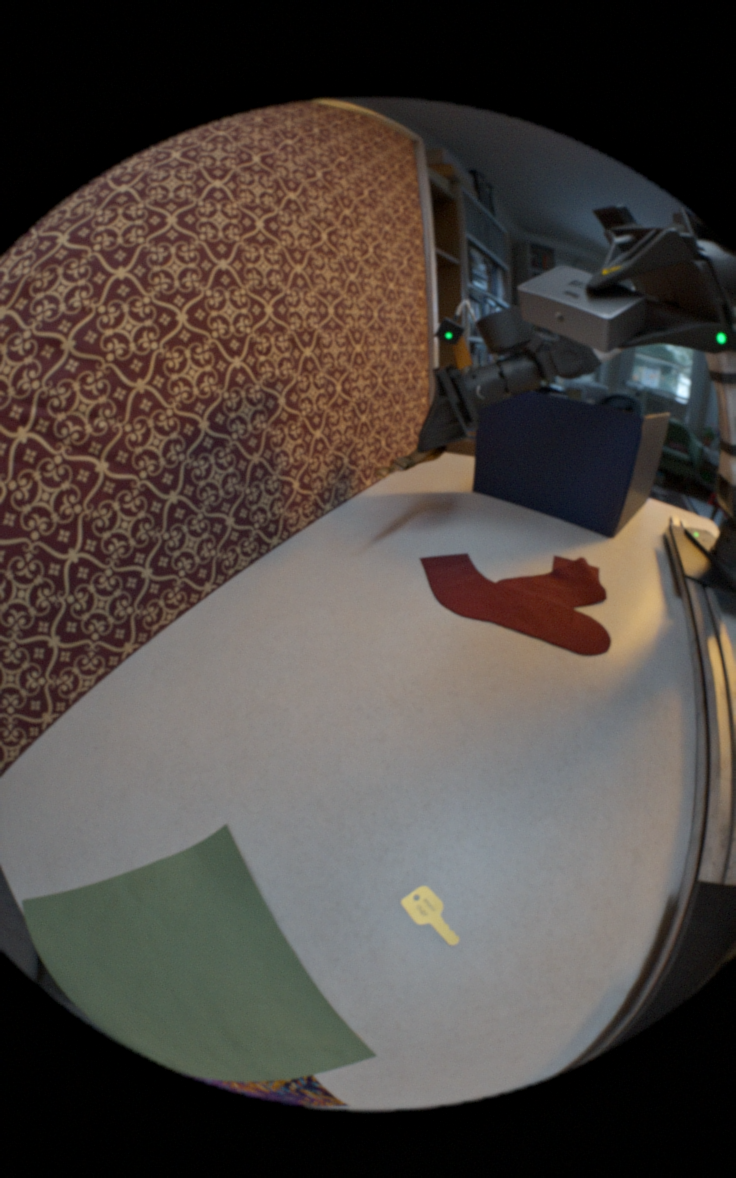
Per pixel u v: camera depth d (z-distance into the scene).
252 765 0.284
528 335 0.347
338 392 0.572
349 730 0.310
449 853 0.218
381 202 0.418
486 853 0.214
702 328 0.095
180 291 0.273
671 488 3.011
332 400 0.567
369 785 0.267
